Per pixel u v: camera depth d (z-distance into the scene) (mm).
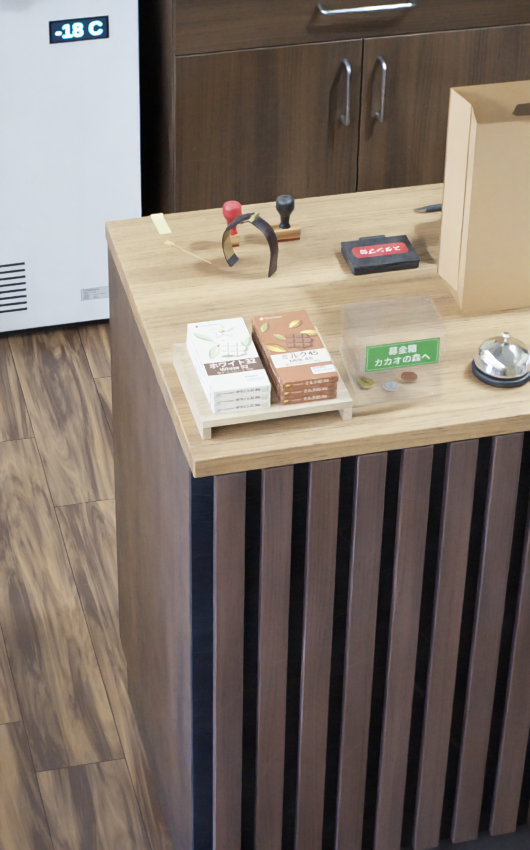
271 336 2796
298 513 2801
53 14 4078
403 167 4426
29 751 3515
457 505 2842
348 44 4223
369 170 4409
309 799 3107
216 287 3013
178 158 4278
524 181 2861
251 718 3001
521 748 3159
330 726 3051
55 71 4151
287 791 3108
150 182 4589
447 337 2920
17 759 3499
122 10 4110
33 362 4439
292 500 2765
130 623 3464
